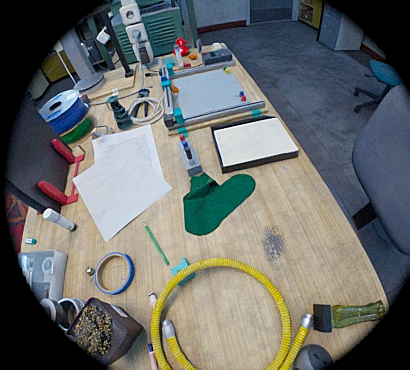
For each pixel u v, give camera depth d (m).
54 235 0.463
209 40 2.992
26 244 0.454
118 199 0.504
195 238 0.426
